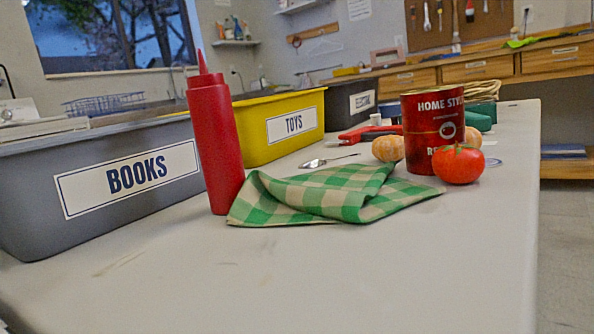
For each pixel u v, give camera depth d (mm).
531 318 194
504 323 190
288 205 406
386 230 324
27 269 377
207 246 357
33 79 2183
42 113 2221
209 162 427
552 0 2269
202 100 409
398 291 232
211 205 448
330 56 3300
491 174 425
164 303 266
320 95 855
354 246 304
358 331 202
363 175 461
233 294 262
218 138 420
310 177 463
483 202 349
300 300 241
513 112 815
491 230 291
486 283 225
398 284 240
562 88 2359
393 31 2904
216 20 3412
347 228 343
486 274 234
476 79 2155
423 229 313
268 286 265
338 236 328
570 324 1106
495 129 668
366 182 431
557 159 2142
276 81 3751
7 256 428
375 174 455
